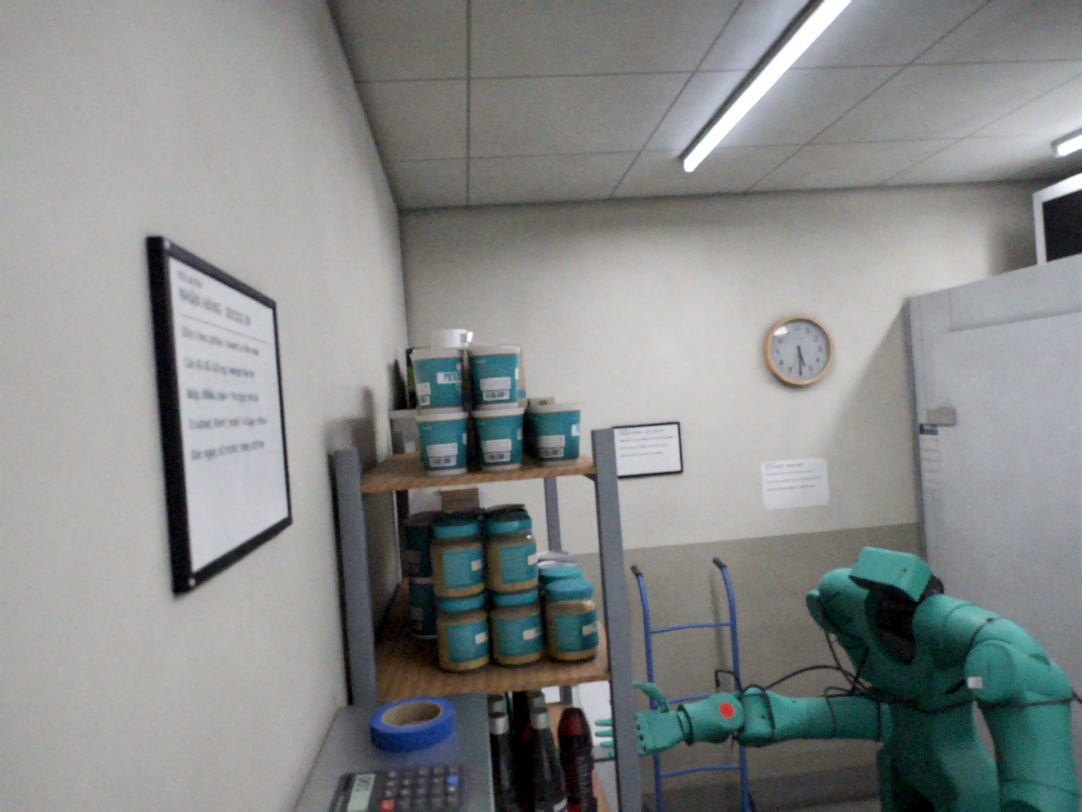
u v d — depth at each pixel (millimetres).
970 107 2354
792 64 1943
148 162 546
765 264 3198
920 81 2117
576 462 1262
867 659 1512
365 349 1694
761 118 2316
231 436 663
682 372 3161
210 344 625
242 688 669
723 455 3177
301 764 856
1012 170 3135
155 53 575
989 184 3299
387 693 1180
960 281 3284
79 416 423
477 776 852
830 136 2532
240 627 676
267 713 739
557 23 1645
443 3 1530
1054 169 3169
